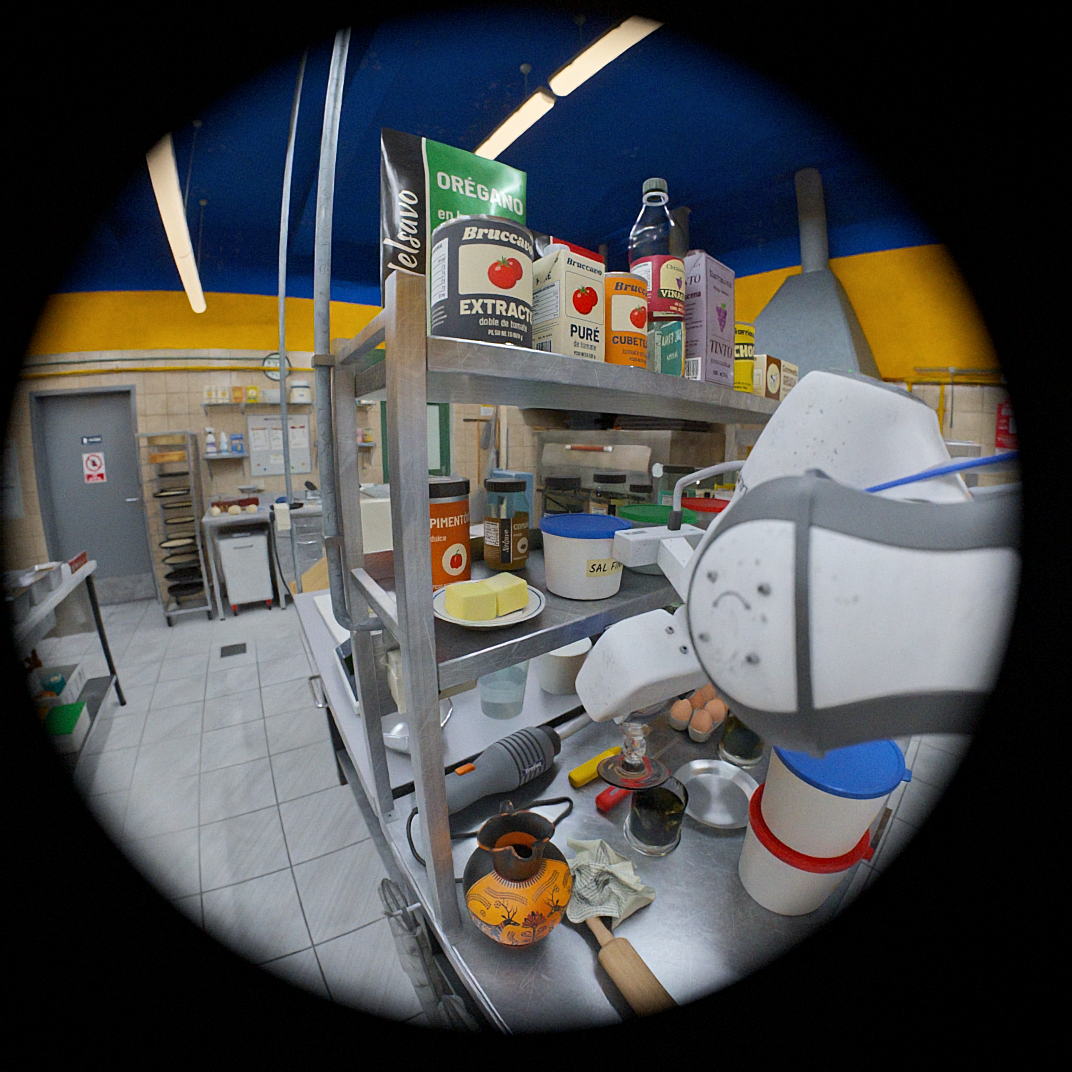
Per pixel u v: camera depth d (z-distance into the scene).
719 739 0.761
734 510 0.151
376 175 2.759
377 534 1.722
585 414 3.681
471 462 5.174
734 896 0.434
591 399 0.517
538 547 0.716
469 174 0.474
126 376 2.978
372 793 0.634
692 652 0.279
